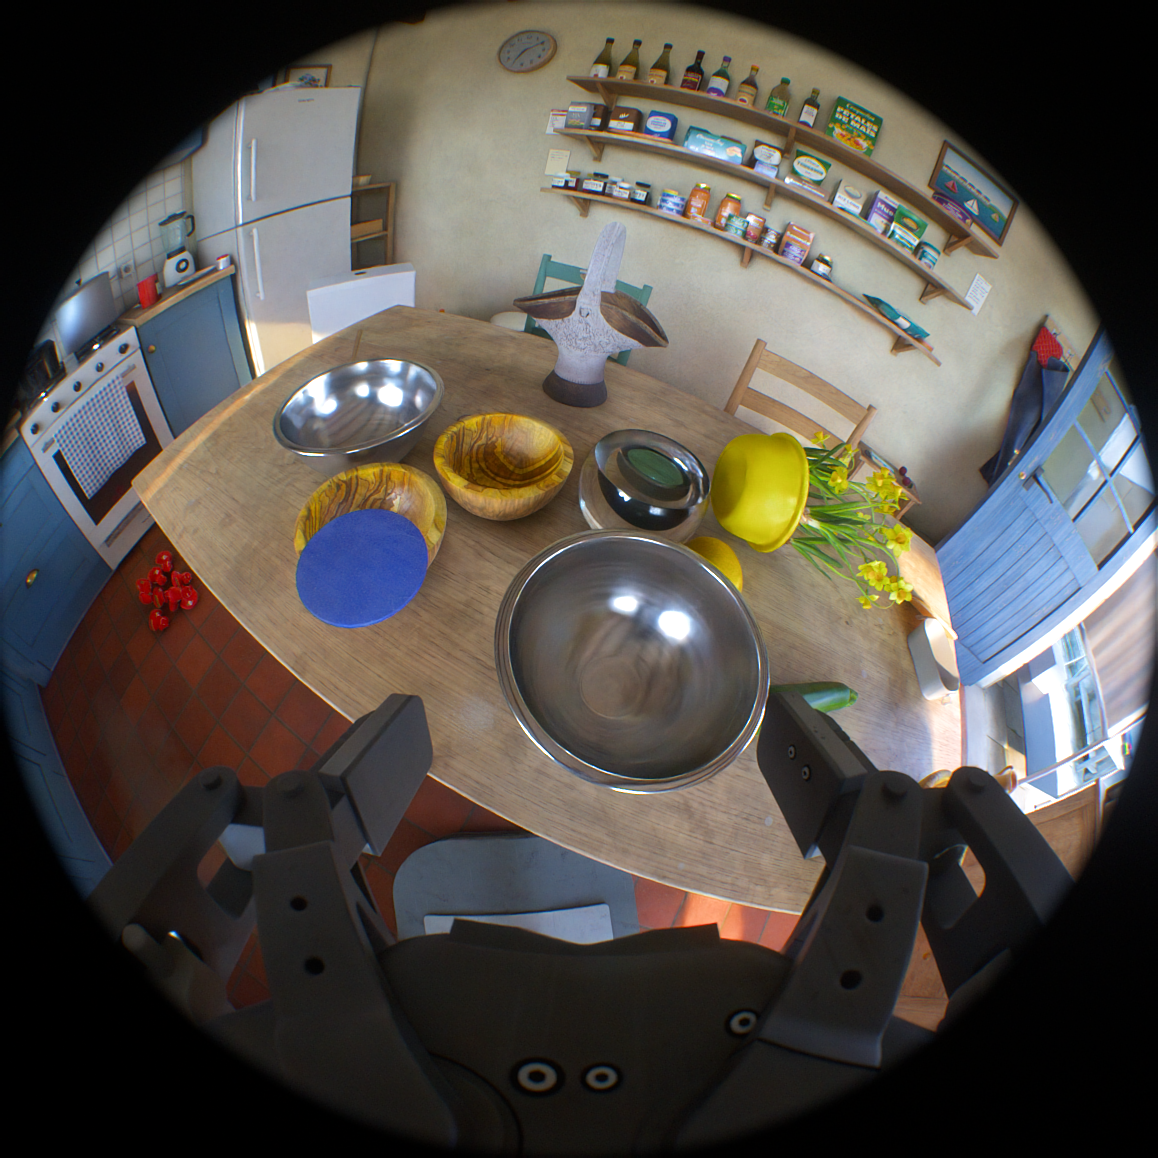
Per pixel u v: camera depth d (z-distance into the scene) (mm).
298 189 781
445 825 879
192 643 937
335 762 62
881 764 376
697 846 307
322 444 470
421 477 395
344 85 614
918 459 1428
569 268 914
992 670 1315
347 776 58
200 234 718
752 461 422
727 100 554
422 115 950
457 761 320
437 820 882
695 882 286
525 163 1162
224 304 923
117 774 574
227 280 857
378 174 1298
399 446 419
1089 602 727
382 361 476
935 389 1150
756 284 1289
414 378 488
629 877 642
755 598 484
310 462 385
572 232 1416
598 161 1067
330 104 503
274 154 539
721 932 788
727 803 335
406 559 272
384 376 493
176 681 849
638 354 1807
